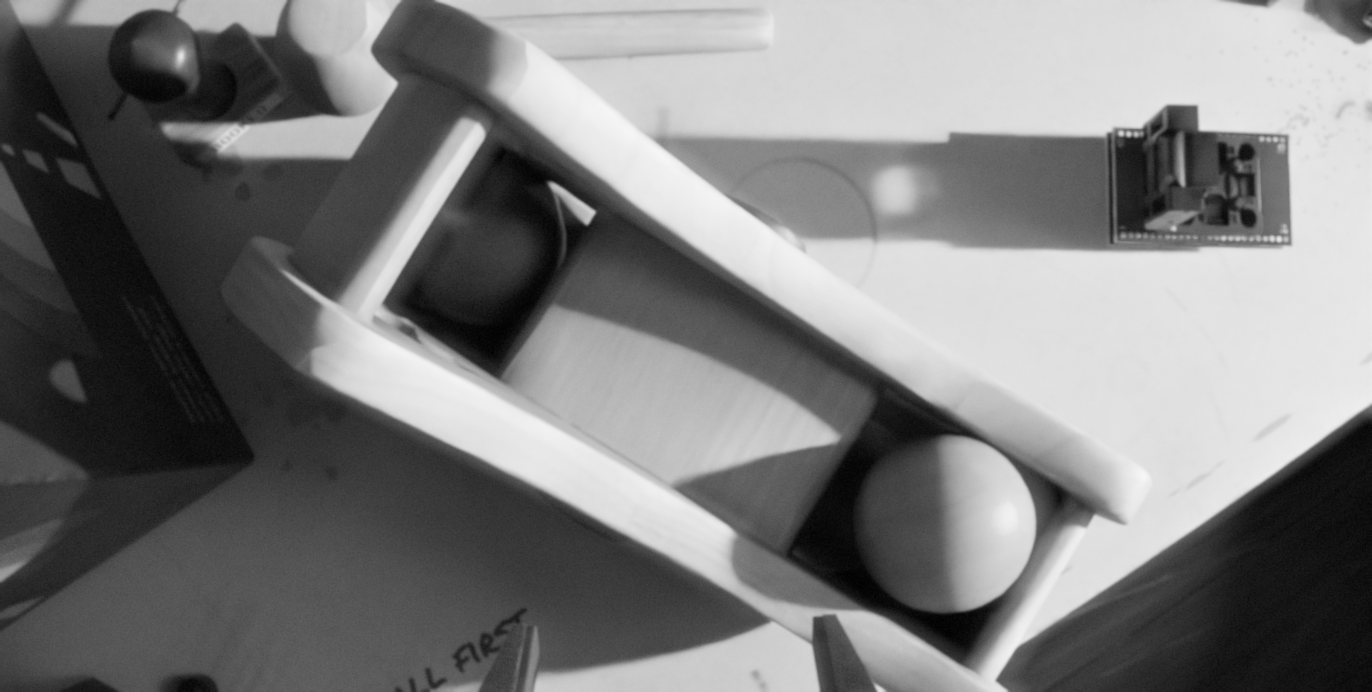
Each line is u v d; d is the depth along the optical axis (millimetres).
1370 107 403
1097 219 404
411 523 405
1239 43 405
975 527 284
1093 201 404
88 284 350
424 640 403
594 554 403
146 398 346
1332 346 401
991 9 407
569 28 381
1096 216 404
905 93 407
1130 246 404
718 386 306
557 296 303
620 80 409
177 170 410
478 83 239
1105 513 298
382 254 245
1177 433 401
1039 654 1121
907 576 291
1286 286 402
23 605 387
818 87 407
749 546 298
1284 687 1116
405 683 402
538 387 303
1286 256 403
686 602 402
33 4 413
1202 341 402
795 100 407
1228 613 1119
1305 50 405
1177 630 1120
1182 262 403
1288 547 1120
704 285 305
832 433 309
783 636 402
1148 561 1122
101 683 402
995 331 404
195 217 410
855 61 407
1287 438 401
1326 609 1117
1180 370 402
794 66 408
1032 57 406
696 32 388
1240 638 1118
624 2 409
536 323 303
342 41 343
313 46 341
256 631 405
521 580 404
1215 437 401
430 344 289
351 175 269
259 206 409
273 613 405
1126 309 403
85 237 368
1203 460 401
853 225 406
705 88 408
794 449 308
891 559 292
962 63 407
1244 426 401
